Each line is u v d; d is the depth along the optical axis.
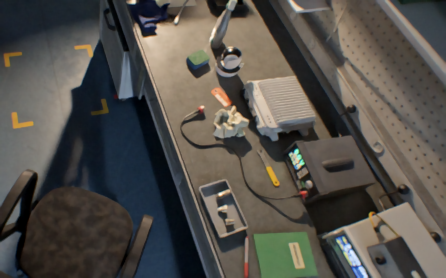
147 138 2.315
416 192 1.257
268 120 1.406
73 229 1.528
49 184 2.045
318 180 1.248
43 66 2.453
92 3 2.848
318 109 1.574
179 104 1.449
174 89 1.484
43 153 2.133
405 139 1.307
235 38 1.707
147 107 2.438
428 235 1.155
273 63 1.668
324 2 1.534
